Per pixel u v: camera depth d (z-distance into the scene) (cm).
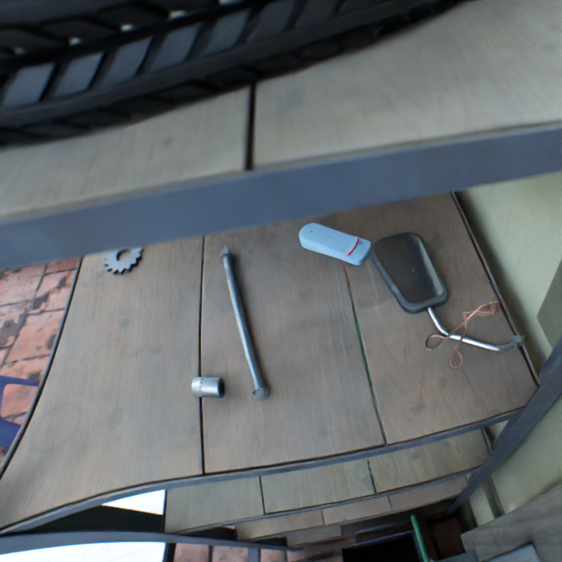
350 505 93.5
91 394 42.0
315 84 18.3
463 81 18.8
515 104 17.7
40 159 14.4
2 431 129.5
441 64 19.9
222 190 14.0
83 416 40.1
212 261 58.0
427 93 18.0
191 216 14.3
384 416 44.4
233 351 48.6
